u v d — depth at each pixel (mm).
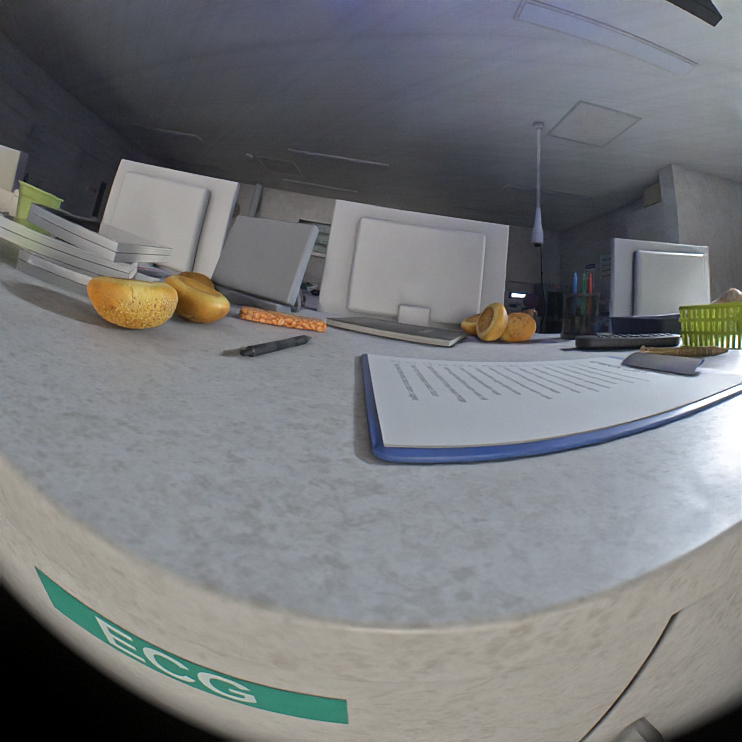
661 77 1959
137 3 1527
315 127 3261
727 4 1266
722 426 113
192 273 444
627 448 114
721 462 78
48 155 2382
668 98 2152
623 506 68
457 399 189
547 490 85
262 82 2521
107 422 58
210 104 2909
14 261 143
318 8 1751
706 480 69
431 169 4050
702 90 1973
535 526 64
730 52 1568
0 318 61
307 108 2904
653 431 128
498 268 900
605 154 3157
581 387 223
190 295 247
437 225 906
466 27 1844
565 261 6104
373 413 149
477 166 3816
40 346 70
